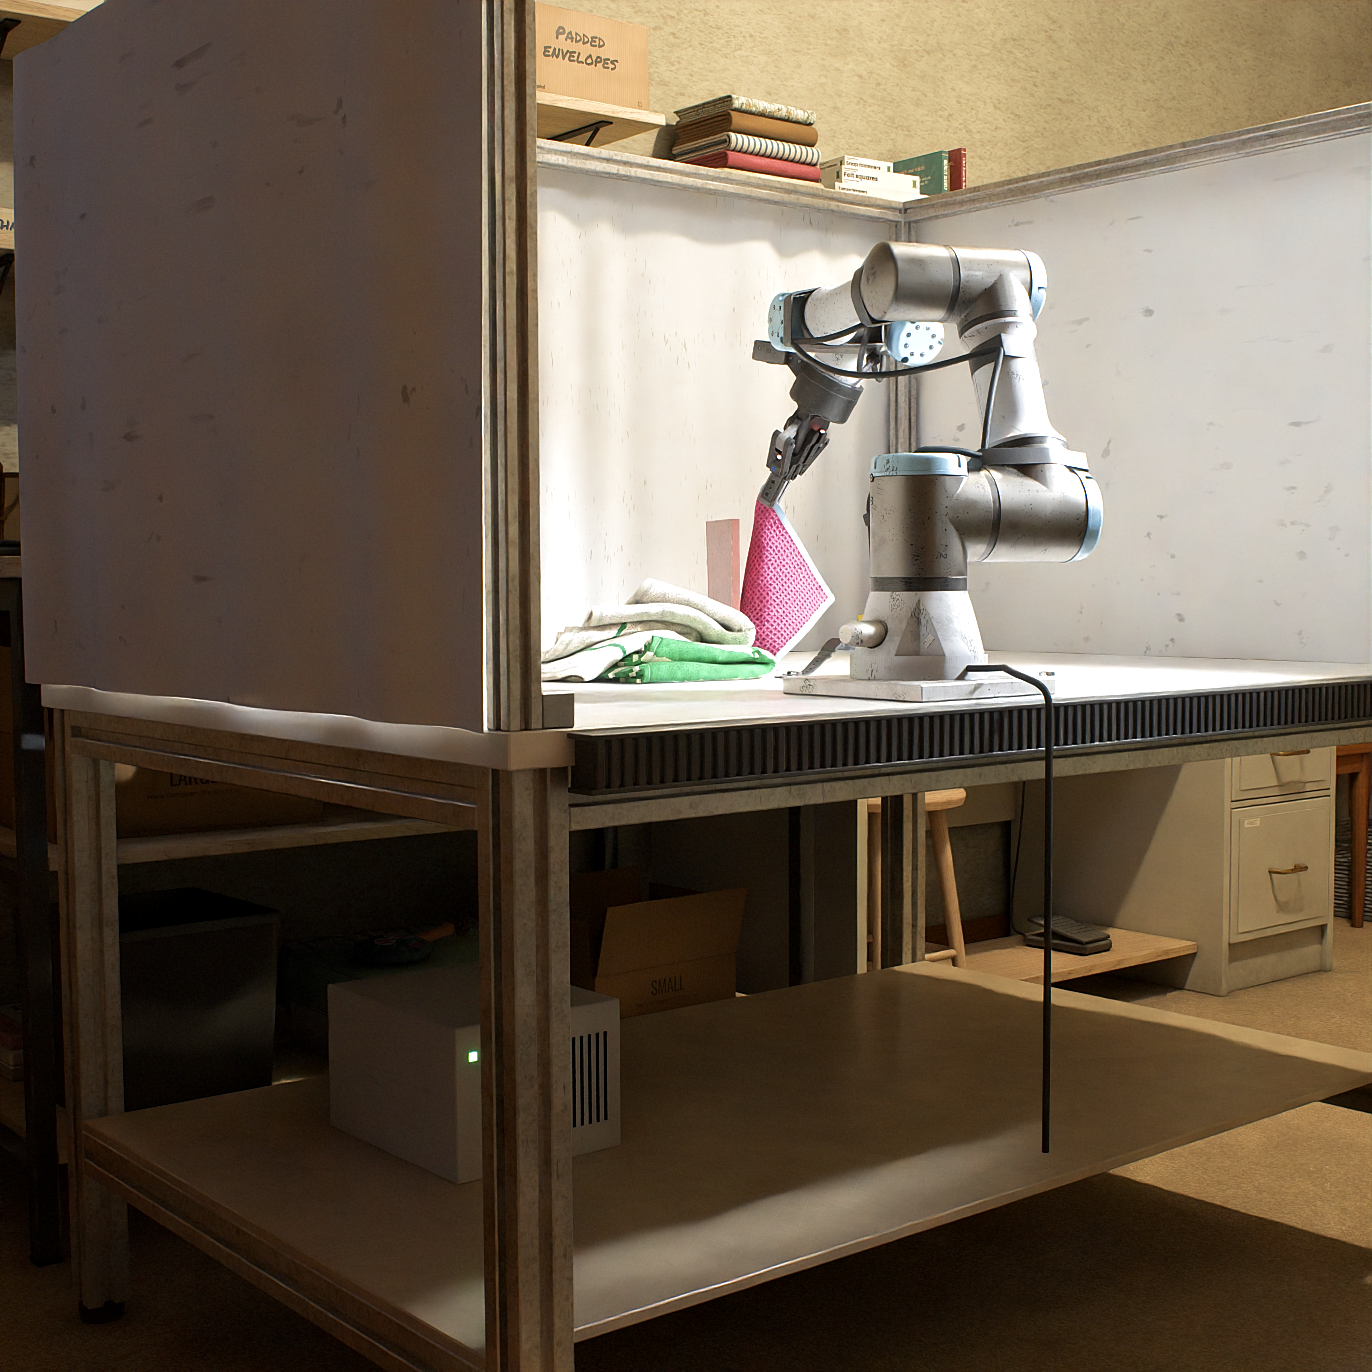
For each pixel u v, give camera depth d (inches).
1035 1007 100.76
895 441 112.67
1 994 109.08
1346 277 90.50
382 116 55.23
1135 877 150.23
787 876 124.82
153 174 68.42
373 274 55.84
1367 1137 107.34
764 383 106.80
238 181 62.71
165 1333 80.25
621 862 136.69
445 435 53.88
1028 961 139.03
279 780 64.27
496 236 51.84
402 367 55.02
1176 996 144.36
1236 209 95.34
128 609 71.24
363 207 56.27
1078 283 103.60
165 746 72.71
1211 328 96.80
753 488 106.47
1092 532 68.79
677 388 103.04
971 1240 91.38
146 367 69.40
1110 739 67.53
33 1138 87.68
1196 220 97.17
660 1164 74.08
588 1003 75.35
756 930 127.60
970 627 67.00
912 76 151.49
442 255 53.63
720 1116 80.70
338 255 58.27
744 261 105.60
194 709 68.51
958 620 66.65
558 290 97.54
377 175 55.51
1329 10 187.24
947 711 61.90
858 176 138.44
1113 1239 91.27
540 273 96.83
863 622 66.26
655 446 102.25
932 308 70.56
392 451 55.42
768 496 85.93
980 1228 93.07
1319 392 92.02
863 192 138.48
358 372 57.05
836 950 121.26
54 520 77.60
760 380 106.57
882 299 70.10
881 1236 66.11
